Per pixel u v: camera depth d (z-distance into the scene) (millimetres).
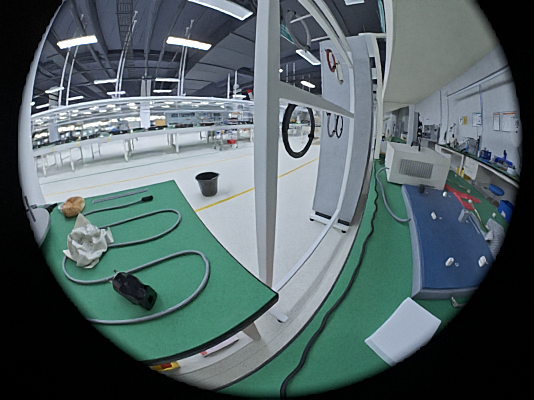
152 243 143
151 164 2711
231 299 92
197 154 3899
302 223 1258
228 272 132
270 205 278
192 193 1731
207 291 97
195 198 1618
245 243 994
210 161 3273
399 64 244
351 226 1119
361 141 1004
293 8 1872
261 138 251
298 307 439
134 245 122
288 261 814
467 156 729
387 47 240
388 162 556
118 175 1800
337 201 1194
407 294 58
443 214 149
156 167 2557
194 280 108
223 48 3558
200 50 4137
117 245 100
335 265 720
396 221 242
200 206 1461
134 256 103
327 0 1488
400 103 692
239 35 2897
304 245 968
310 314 379
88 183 1121
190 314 59
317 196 1340
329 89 1126
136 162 2717
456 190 231
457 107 1385
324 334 55
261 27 215
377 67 741
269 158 255
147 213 206
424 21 68
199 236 191
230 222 1252
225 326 56
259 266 333
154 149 4357
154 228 178
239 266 144
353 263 168
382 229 233
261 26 215
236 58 4412
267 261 308
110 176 1663
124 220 159
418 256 102
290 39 2034
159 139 7143
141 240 135
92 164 1944
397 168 435
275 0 202
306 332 63
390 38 171
